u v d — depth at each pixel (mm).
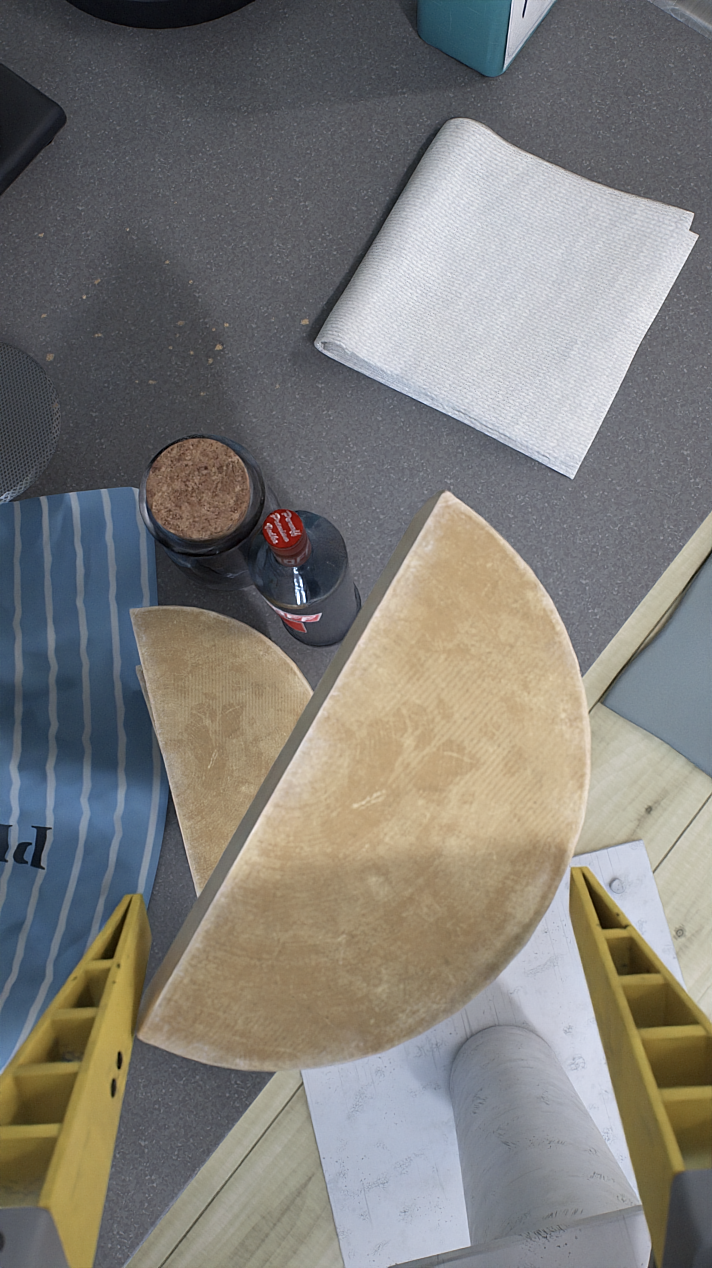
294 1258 1307
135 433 542
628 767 1389
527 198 542
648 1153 178
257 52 577
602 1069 1314
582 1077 1314
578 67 564
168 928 497
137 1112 483
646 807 1379
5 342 517
